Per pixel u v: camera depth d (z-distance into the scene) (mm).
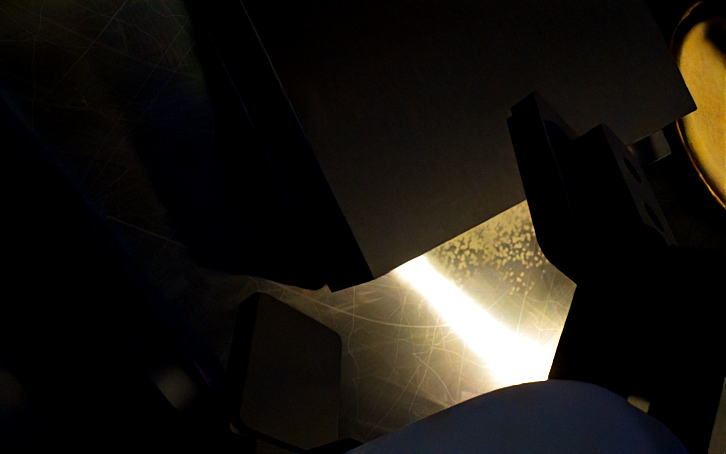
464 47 354
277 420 143
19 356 1043
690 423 88
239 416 136
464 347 382
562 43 393
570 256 93
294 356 157
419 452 74
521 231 422
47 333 1069
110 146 312
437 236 318
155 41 334
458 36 354
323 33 313
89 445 1062
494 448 67
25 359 1046
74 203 321
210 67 345
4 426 1013
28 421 1030
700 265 82
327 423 154
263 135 337
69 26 315
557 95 381
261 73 311
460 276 392
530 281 417
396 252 305
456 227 325
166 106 329
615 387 76
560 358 84
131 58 326
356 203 301
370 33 326
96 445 1067
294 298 339
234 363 147
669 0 560
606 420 61
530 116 112
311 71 305
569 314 86
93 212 303
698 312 79
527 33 380
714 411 87
